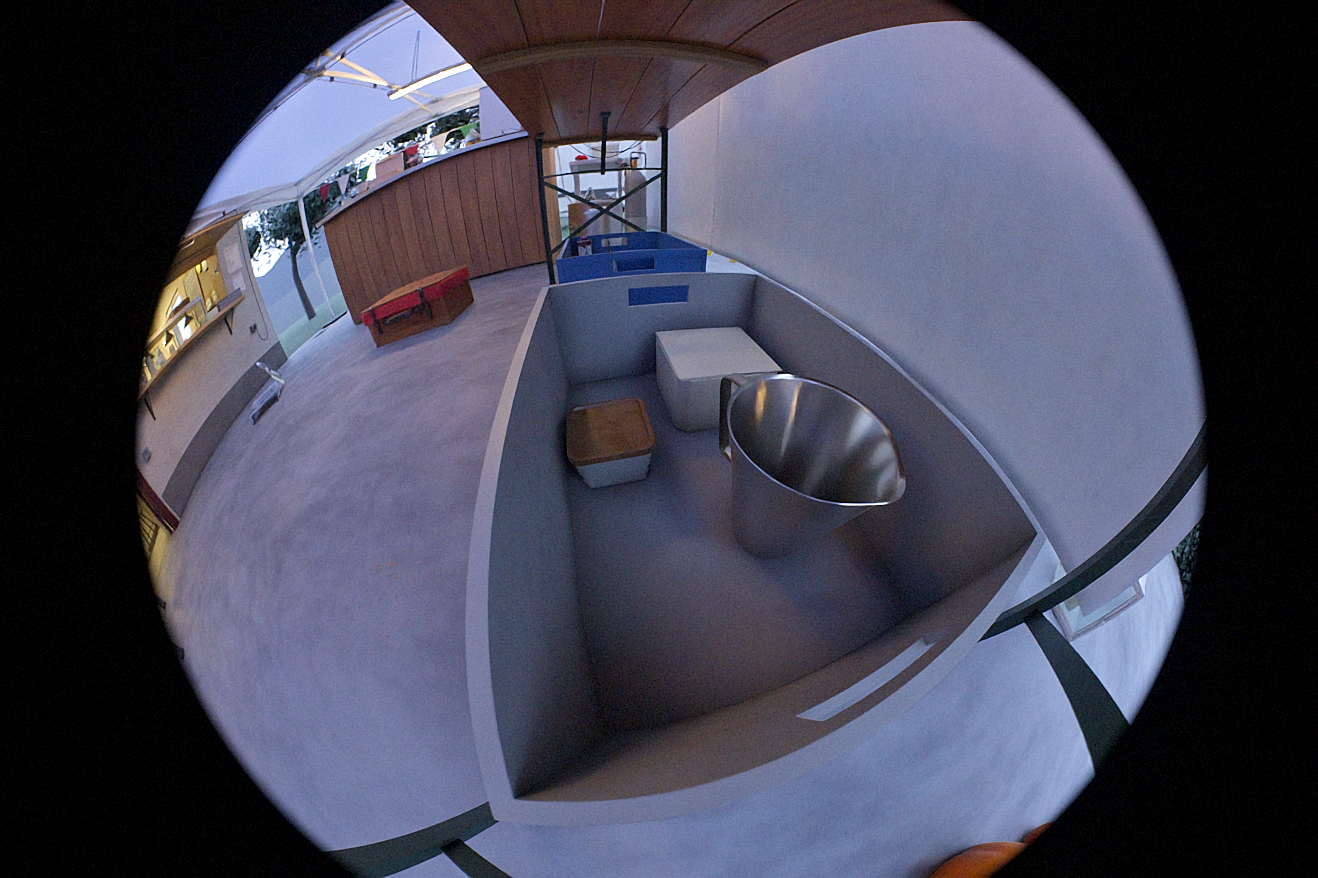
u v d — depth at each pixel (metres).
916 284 0.419
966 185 0.199
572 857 0.088
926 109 0.149
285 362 1.292
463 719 0.188
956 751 0.122
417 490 0.400
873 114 0.260
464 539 0.350
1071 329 0.137
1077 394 0.153
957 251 0.294
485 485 0.152
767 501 0.226
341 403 0.601
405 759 0.122
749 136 0.681
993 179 0.141
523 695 0.103
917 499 0.263
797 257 0.751
